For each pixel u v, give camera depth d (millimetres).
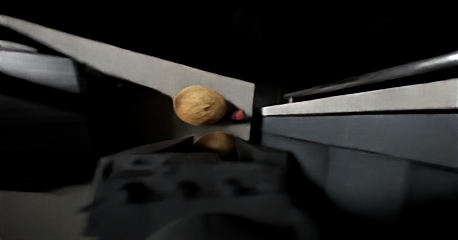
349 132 96
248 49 1223
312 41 1200
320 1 999
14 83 61
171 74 130
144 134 119
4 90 59
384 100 87
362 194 89
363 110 98
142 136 118
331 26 1054
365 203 87
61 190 94
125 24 744
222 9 878
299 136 140
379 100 90
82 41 97
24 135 63
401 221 77
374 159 86
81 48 97
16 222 84
